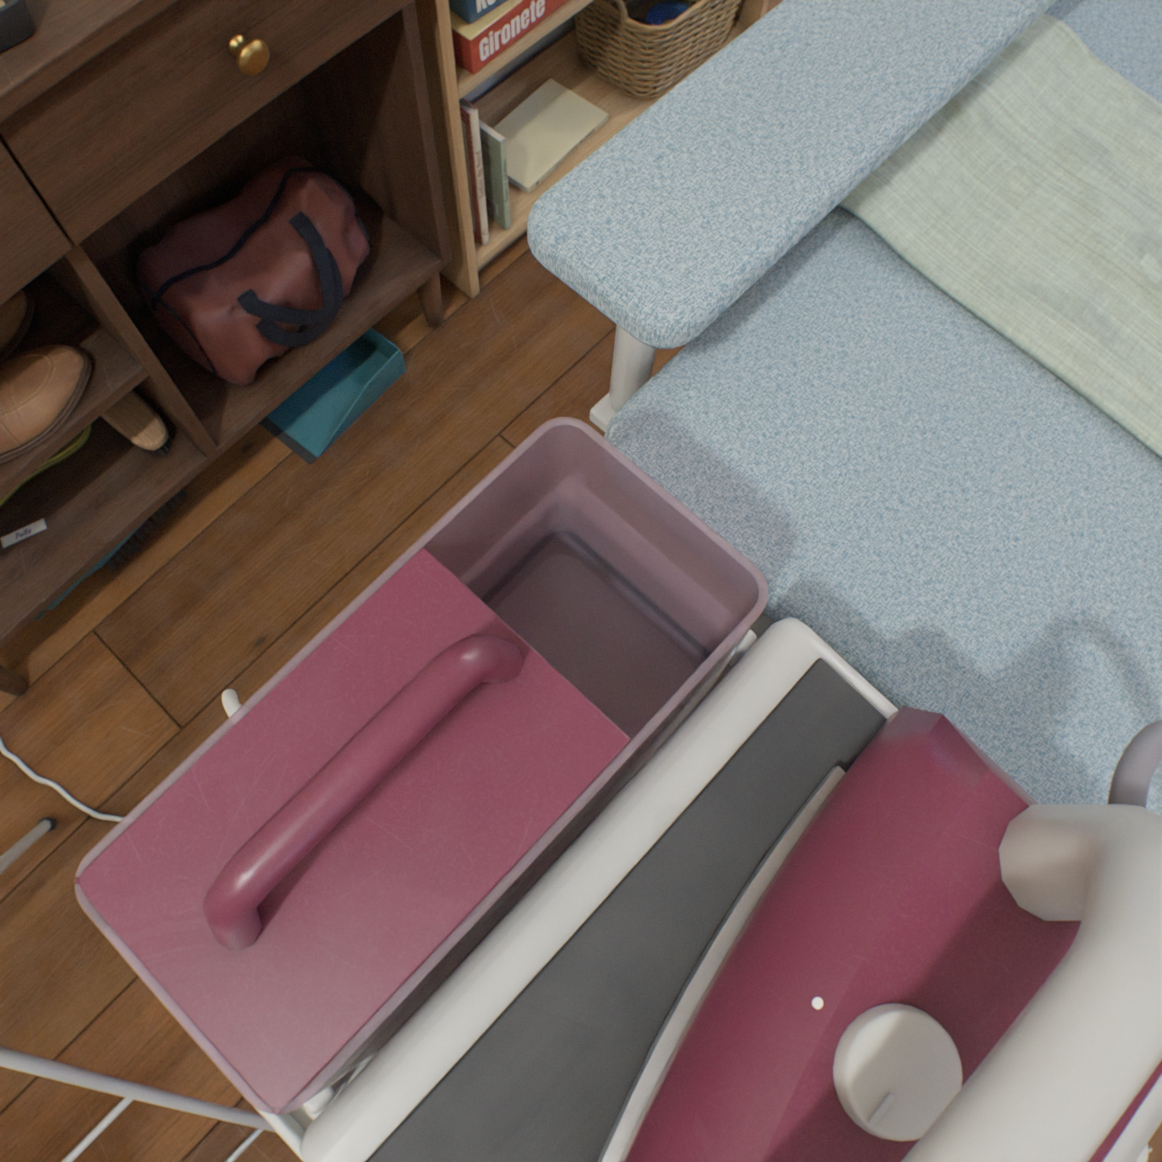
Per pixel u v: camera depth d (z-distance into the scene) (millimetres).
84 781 1313
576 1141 301
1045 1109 192
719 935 314
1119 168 556
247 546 1430
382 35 1059
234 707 441
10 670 1362
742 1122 264
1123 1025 196
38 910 1255
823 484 487
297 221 1231
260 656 1376
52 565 1228
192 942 280
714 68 453
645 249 417
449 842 291
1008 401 505
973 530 480
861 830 294
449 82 1164
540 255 428
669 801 336
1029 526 481
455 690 266
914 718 318
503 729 302
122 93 791
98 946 1242
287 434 1491
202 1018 273
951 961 275
